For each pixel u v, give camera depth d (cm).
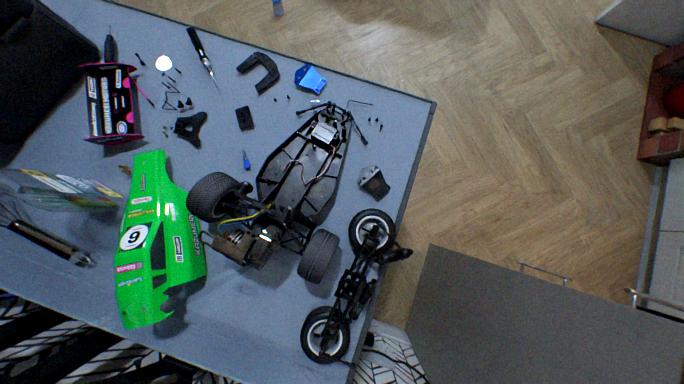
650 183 116.6
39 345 43.5
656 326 29.8
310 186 39.3
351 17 127.9
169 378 46.2
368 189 40.4
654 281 100.5
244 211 37.3
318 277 31.5
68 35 39.0
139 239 33.6
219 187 33.3
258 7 128.6
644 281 108.1
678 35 119.5
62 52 39.6
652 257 108.1
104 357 45.8
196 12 128.1
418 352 87.9
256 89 43.1
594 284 110.2
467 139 119.2
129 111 41.0
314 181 39.8
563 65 124.7
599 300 36.9
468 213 114.3
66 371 34.5
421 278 107.9
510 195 115.5
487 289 62.9
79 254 38.3
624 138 119.5
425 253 111.8
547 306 45.0
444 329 76.3
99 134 40.2
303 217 32.1
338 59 124.6
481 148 118.6
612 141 119.3
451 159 117.8
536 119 120.7
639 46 126.4
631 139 119.5
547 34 127.0
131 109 41.1
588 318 37.6
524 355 46.2
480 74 123.8
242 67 43.6
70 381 39.3
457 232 113.1
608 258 111.8
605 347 34.2
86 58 42.7
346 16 128.0
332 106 42.1
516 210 114.6
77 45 40.6
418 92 122.4
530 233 113.2
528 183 116.3
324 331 34.1
